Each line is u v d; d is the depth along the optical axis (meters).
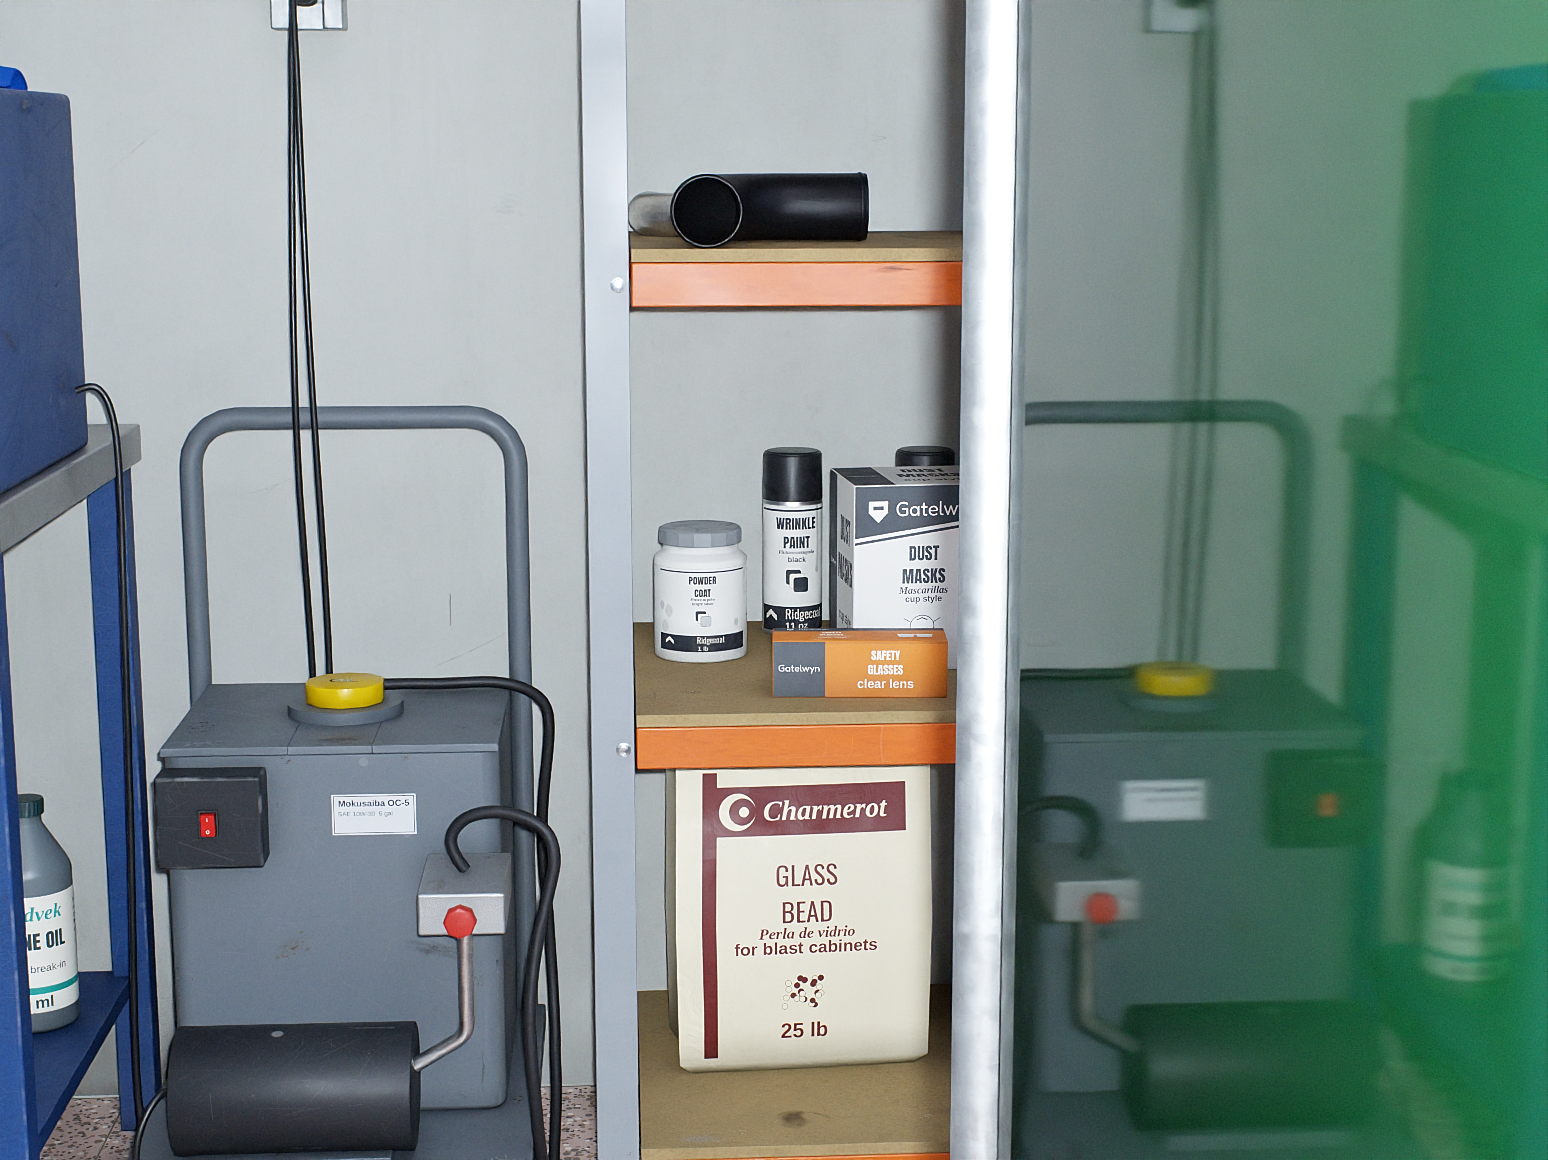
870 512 2.377
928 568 2.396
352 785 2.293
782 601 2.584
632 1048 2.285
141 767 2.585
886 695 2.298
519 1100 2.388
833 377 2.642
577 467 2.642
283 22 2.490
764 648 2.524
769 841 2.453
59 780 2.669
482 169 2.576
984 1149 0.964
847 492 2.407
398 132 2.563
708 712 2.240
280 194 2.567
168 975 2.719
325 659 2.664
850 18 2.572
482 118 2.566
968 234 0.903
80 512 2.616
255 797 2.248
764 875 2.458
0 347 2.018
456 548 2.650
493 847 2.319
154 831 2.687
